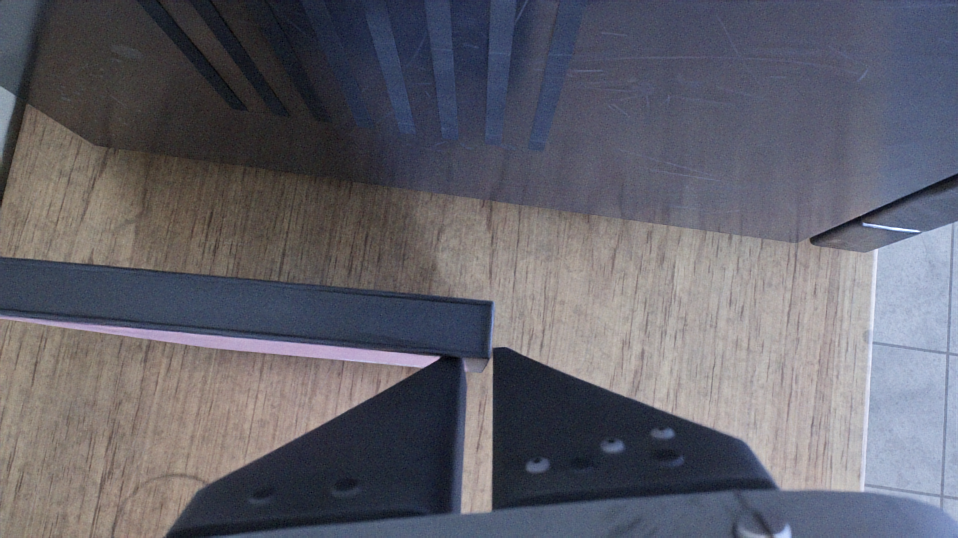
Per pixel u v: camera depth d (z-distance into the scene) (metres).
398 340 0.173
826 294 0.365
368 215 0.372
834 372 0.359
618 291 0.366
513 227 0.371
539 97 0.223
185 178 0.376
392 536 0.089
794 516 0.085
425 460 0.116
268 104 0.264
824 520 0.084
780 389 0.358
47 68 0.261
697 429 0.114
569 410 0.130
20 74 0.272
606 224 0.371
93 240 0.371
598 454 0.109
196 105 0.278
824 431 0.354
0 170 0.385
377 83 0.231
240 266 0.368
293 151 0.321
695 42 0.177
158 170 0.377
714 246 0.369
